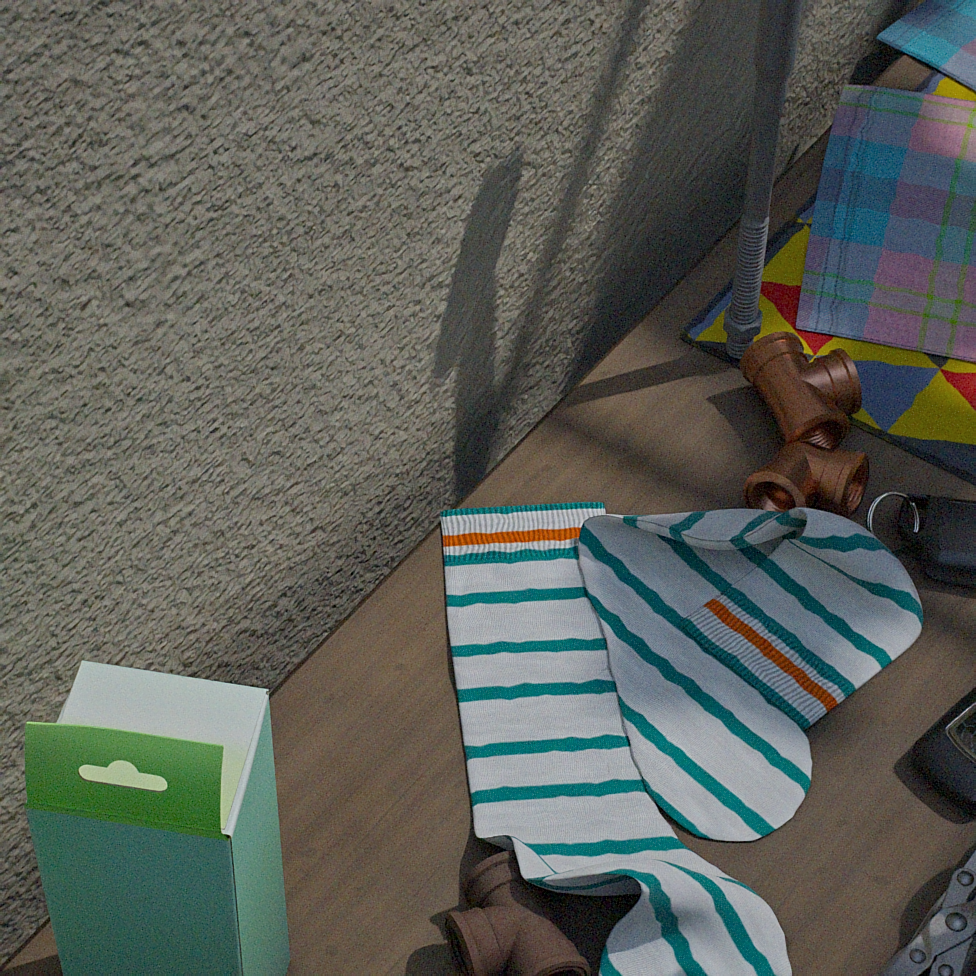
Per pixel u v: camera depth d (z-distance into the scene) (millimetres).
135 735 738
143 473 877
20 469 811
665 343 1125
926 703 991
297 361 934
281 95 841
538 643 1004
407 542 1089
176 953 807
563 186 1059
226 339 884
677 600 1022
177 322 851
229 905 780
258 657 1018
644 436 1086
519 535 1044
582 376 1169
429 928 917
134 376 844
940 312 1137
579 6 996
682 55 1100
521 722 979
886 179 1199
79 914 800
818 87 1257
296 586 1018
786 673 995
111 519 873
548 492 1063
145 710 784
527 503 1059
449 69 930
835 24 1237
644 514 1056
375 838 944
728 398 1103
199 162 818
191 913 787
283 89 841
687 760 968
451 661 1001
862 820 953
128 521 883
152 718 781
